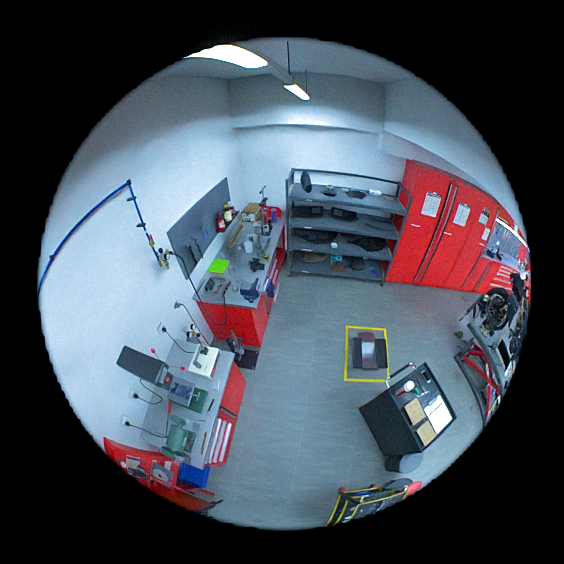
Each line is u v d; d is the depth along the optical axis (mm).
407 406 1179
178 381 1260
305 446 1750
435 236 2510
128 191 1000
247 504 1179
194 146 1586
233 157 2483
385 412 1377
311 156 2560
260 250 2363
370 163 2447
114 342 1016
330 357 2506
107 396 851
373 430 1622
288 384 2284
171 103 1019
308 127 2248
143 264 1298
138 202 1125
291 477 1482
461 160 636
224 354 1674
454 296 3054
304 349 2601
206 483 1332
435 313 2842
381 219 2921
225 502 1162
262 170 2828
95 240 817
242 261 2406
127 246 1108
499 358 1401
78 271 710
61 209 470
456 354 2234
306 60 985
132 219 1107
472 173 572
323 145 2408
